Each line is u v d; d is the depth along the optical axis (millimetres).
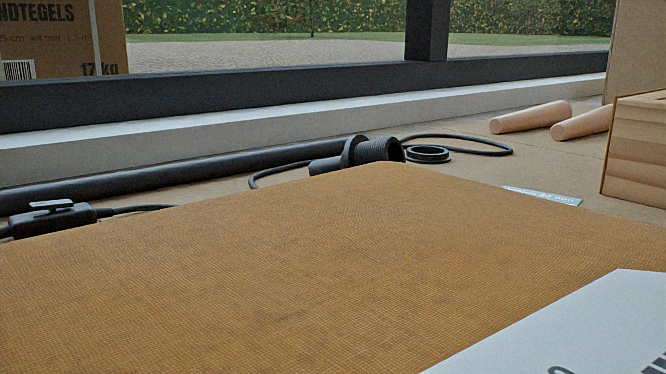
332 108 819
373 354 146
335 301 173
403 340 152
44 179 575
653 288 182
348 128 835
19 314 163
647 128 481
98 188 492
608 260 203
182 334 154
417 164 634
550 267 198
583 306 170
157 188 535
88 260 201
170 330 156
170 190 529
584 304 171
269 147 738
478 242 219
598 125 801
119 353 145
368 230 232
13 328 156
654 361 142
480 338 154
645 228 237
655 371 137
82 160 596
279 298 175
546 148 725
